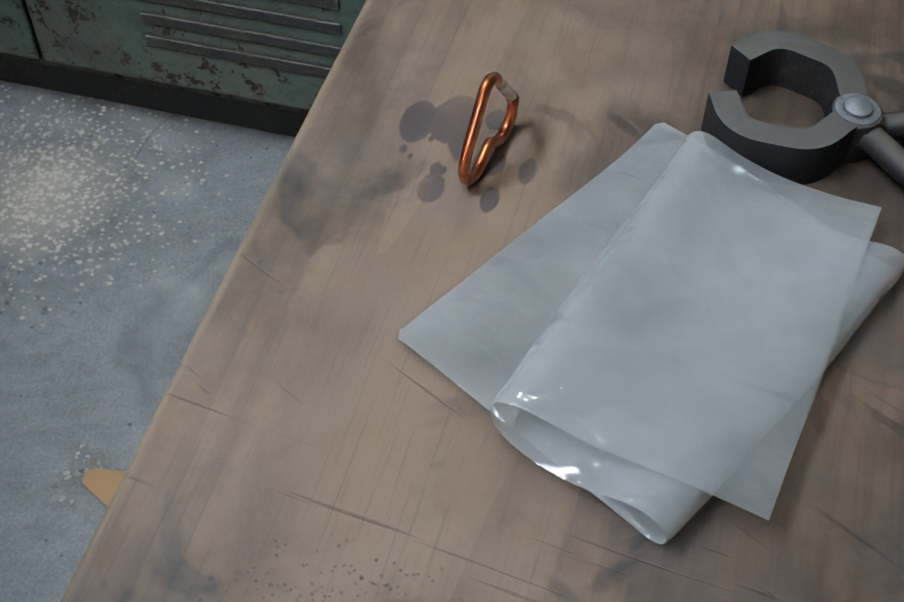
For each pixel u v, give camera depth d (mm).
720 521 421
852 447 439
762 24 586
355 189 518
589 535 418
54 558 1094
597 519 422
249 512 423
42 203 1363
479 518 422
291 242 500
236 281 487
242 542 416
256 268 491
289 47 1264
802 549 414
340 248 498
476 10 592
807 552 413
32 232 1338
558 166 527
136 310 1270
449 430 444
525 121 544
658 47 575
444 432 444
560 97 554
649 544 416
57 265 1308
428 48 575
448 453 438
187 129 1437
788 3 596
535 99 553
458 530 419
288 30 1251
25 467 1153
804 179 517
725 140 517
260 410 449
